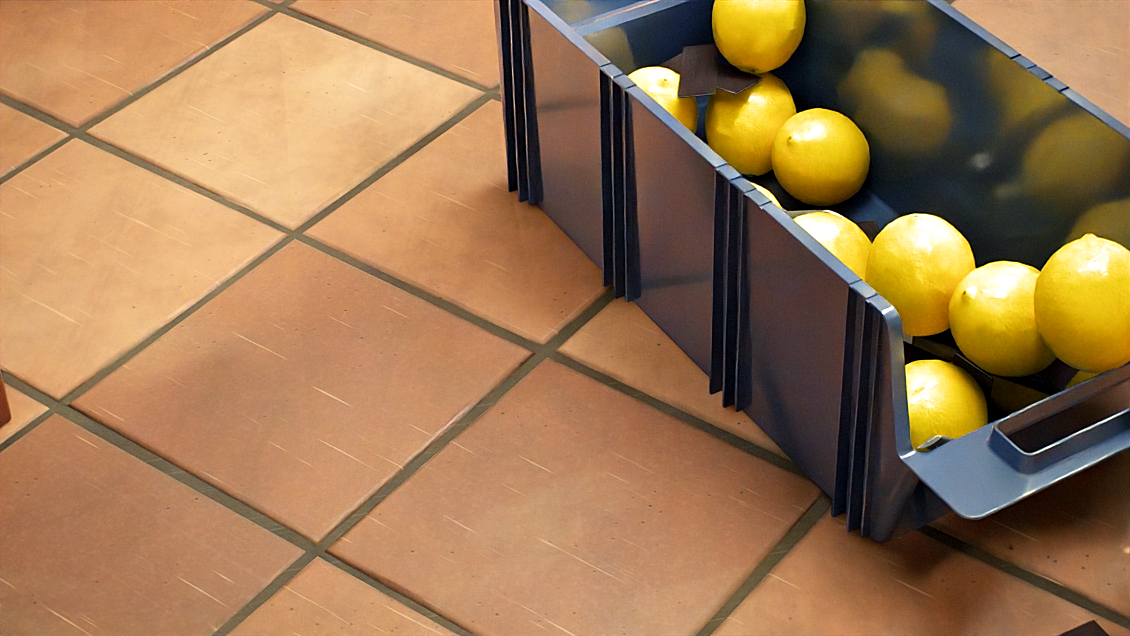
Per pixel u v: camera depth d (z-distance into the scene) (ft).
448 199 4.664
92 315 4.371
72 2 5.367
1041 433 3.774
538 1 4.255
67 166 4.799
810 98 4.712
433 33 5.210
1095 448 3.562
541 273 4.445
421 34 5.207
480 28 5.223
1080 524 3.826
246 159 4.802
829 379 3.732
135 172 4.773
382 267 4.477
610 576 3.756
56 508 3.930
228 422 4.102
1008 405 3.969
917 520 3.789
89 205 4.678
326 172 4.752
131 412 4.132
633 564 3.778
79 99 5.013
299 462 4.007
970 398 3.831
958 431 3.811
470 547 3.821
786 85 4.783
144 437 4.074
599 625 3.665
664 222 4.095
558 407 4.115
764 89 4.579
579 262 4.471
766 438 4.026
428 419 4.094
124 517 3.907
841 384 3.653
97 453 4.047
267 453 4.029
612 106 4.074
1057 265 3.622
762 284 3.829
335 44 5.179
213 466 4.005
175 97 5.013
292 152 4.818
